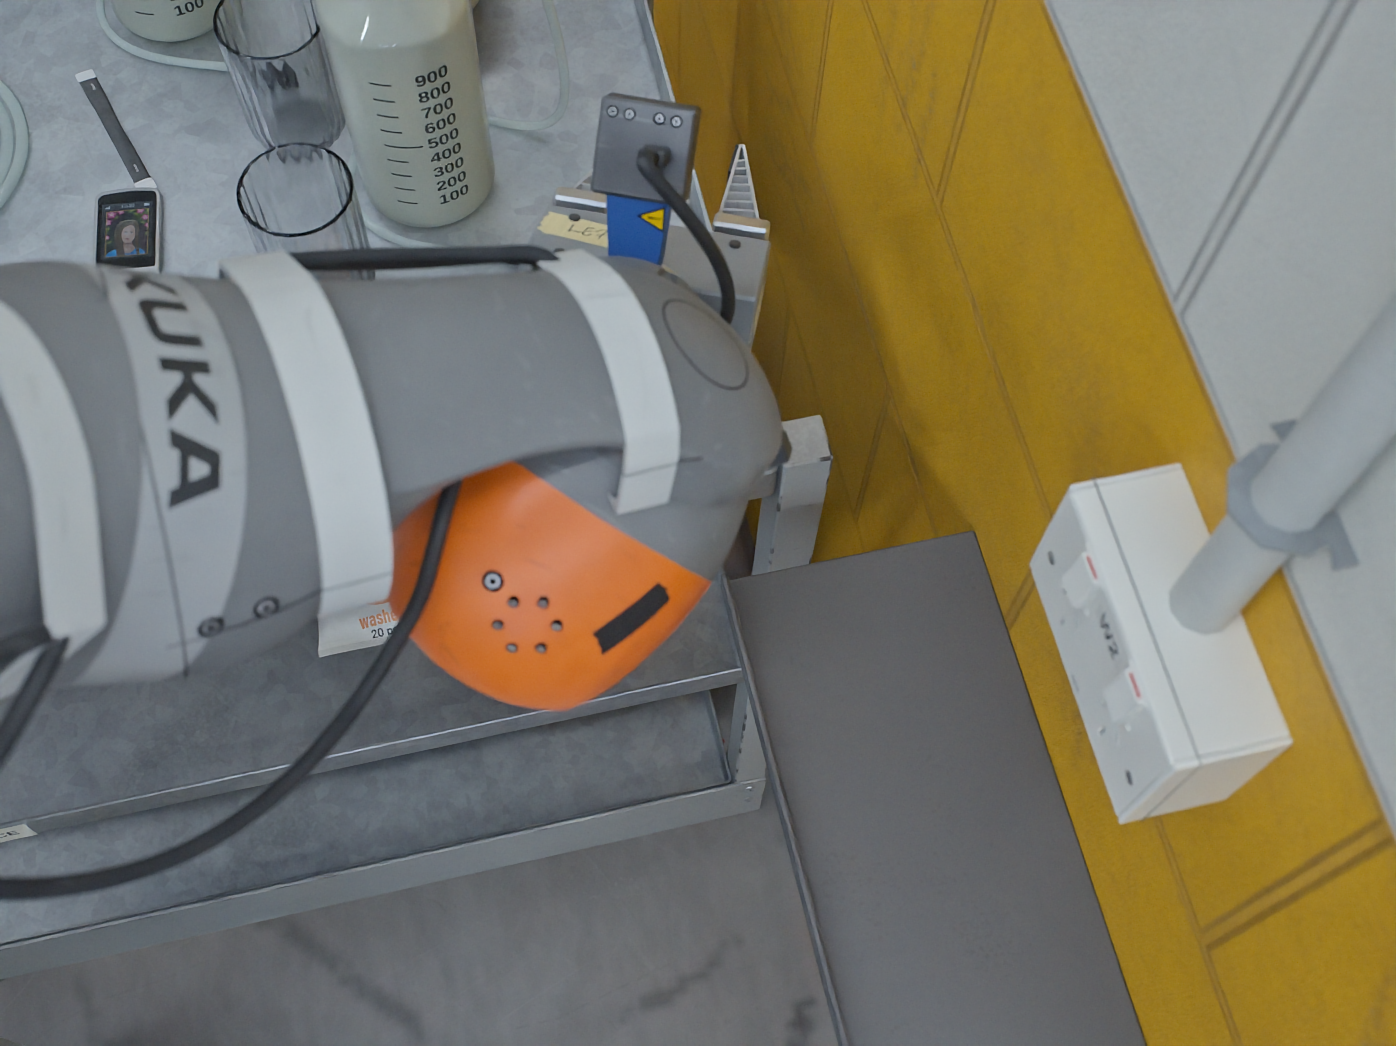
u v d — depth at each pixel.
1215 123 0.539
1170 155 0.577
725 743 1.766
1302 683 0.557
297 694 1.224
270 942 1.661
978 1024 0.795
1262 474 0.502
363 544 0.512
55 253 0.999
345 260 0.575
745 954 1.669
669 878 1.700
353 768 1.523
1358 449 0.456
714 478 0.590
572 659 0.607
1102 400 0.686
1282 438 0.521
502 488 0.588
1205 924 0.688
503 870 1.699
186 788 1.162
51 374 0.447
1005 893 0.824
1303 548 0.505
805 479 0.930
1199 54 0.541
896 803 0.842
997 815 0.841
